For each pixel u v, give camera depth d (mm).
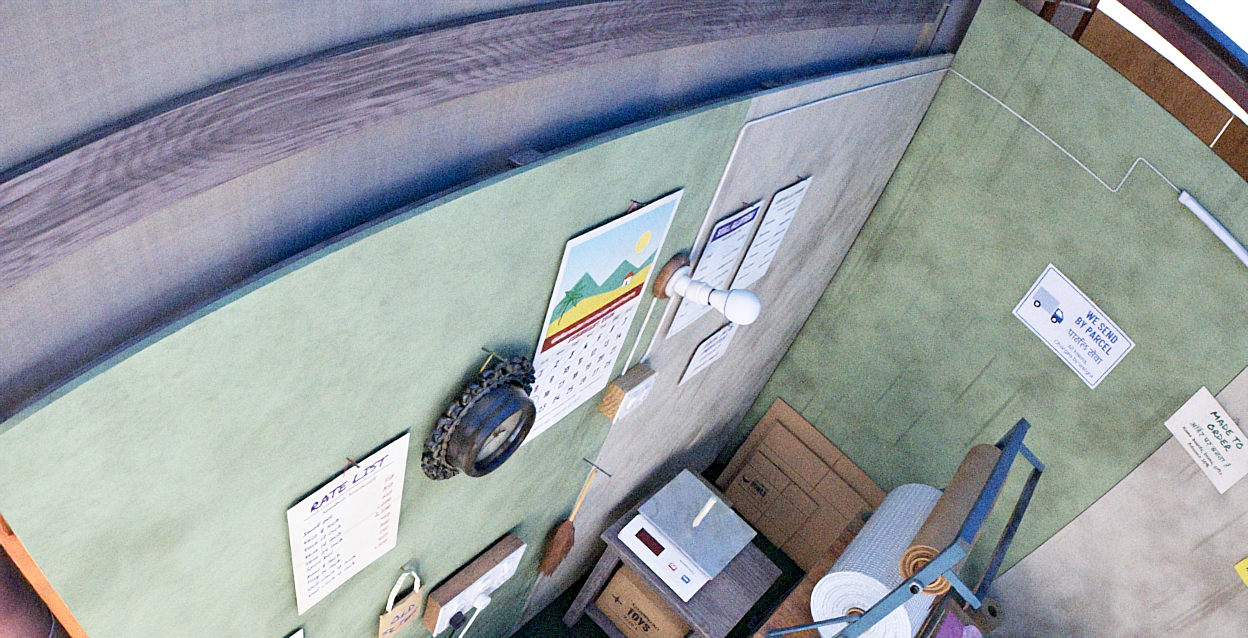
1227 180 724
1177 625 1444
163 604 892
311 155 577
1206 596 1306
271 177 572
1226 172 715
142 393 601
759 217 1199
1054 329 1438
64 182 435
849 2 805
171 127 452
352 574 1200
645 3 603
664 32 661
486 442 1035
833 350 2215
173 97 453
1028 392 1633
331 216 654
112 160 445
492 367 929
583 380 1224
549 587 2499
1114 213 1075
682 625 2245
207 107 456
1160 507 1365
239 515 855
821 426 2456
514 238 770
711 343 1598
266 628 1156
